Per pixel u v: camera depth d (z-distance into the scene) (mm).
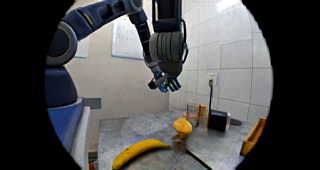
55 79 189
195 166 231
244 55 530
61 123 133
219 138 357
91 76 815
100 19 291
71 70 739
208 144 323
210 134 388
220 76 668
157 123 480
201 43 810
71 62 734
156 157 263
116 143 310
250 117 491
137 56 991
